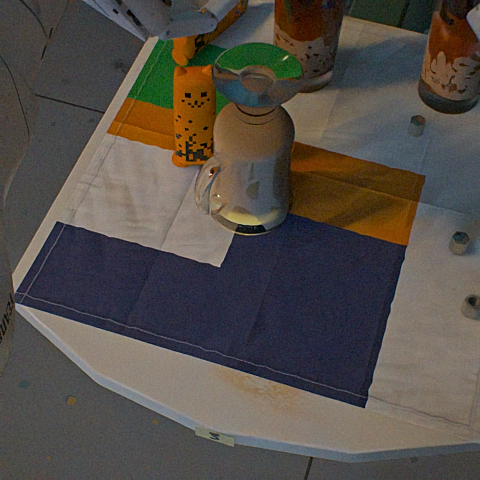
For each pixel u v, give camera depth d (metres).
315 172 0.822
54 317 0.725
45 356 1.686
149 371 0.699
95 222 0.781
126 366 0.701
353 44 0.925
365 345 0.718
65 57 2.159
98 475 1.554
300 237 0.778
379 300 0.743
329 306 0.738
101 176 0.812
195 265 0.758
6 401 1.629
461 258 0.771
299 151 0.836
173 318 0.727
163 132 0.845
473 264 0.768
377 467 1.579
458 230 0.789
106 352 0.708
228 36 0.926
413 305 0.741
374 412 0.685
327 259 0.766
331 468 1.575
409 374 0.704
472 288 0.753
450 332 0.728
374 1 1.062
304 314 0.733
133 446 1.587
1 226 0.371
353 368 0.705
